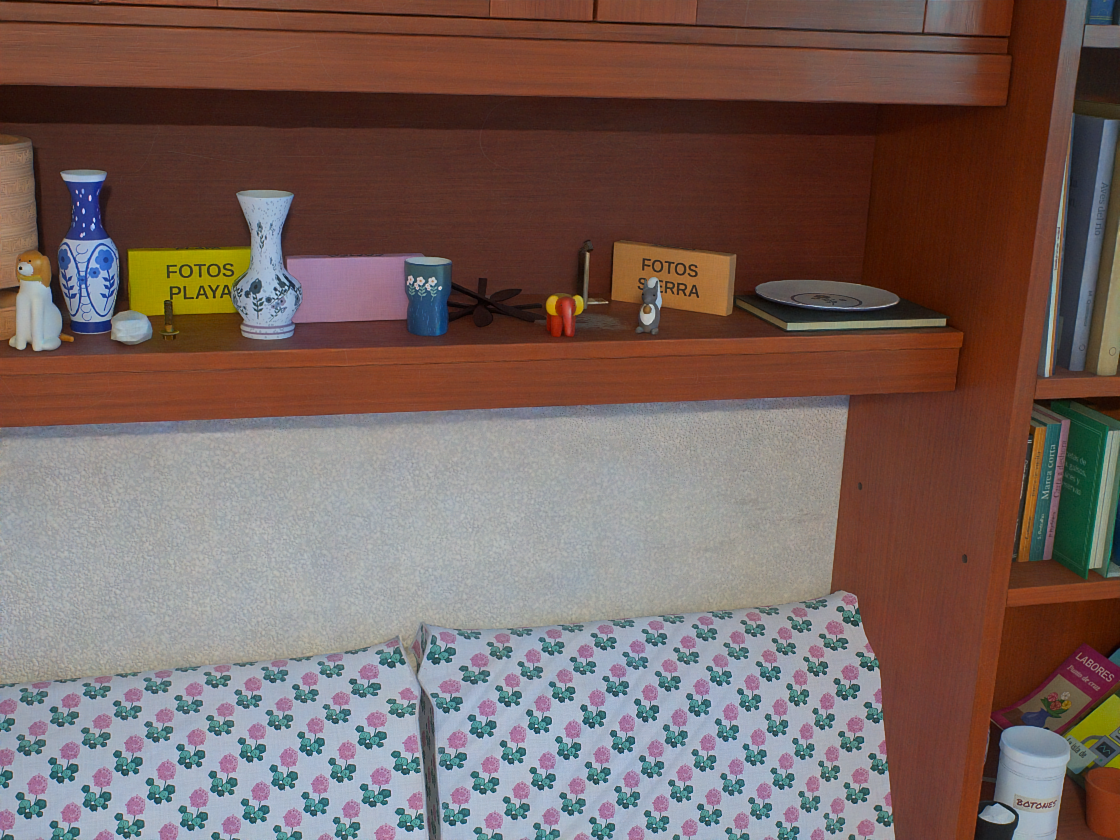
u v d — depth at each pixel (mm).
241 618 1980
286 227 1836
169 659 1968
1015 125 1704
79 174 1615
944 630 1905
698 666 2027
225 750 1830
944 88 1685
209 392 1588
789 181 2006
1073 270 1772
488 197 1896
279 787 1836
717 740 1999
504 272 1931
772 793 2009
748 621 2098
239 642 1989
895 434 2009
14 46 1403
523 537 2062
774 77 1624
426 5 1507
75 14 1423
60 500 1867
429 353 1639
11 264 1571
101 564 1905
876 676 2079
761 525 2164
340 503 1972
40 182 1741
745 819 1993
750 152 1979
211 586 1955
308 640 2016
